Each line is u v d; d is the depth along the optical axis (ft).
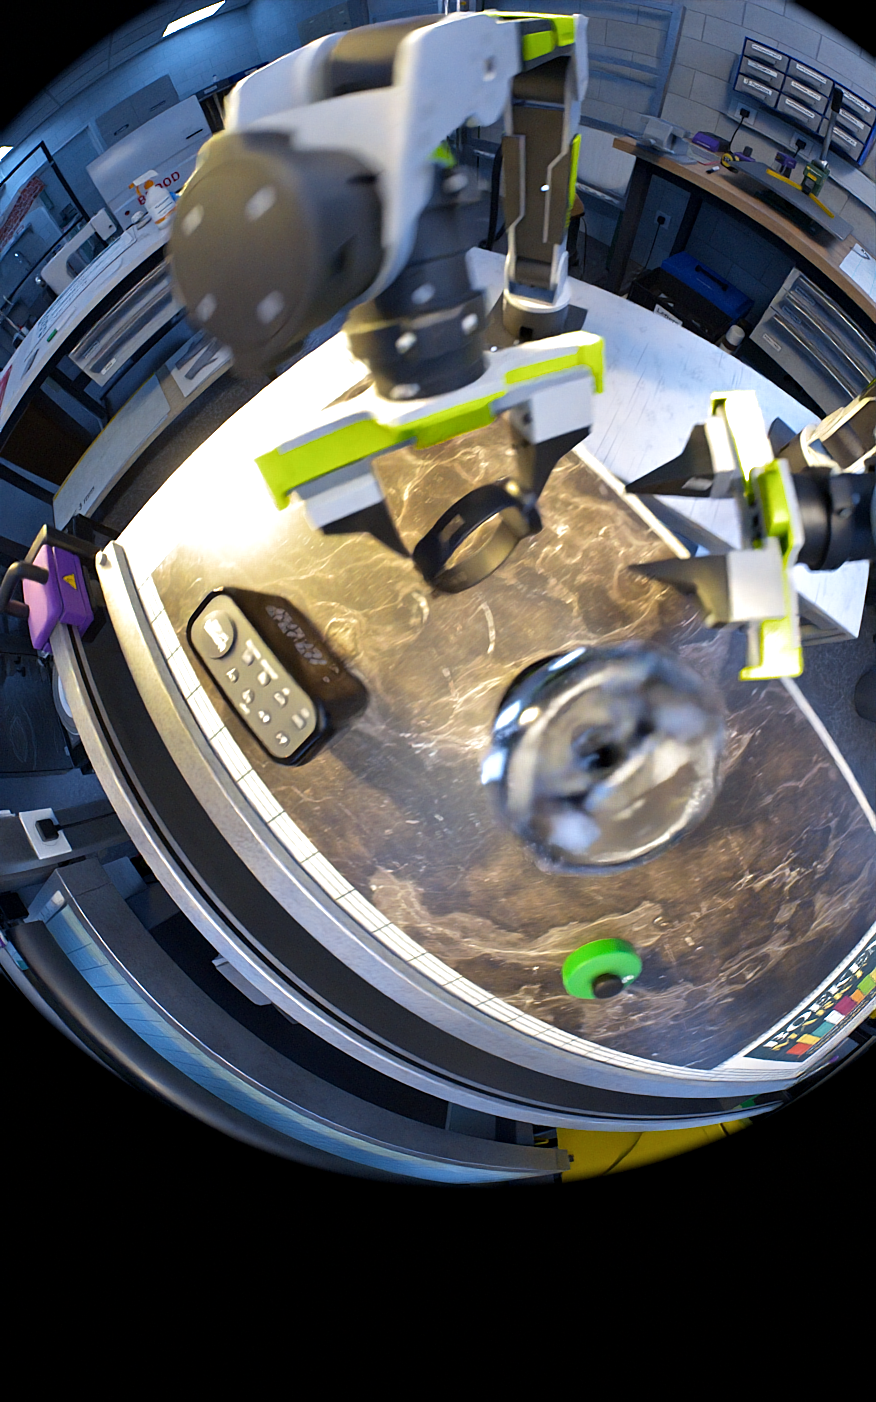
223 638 0.807
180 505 1.226
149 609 1.120
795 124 1.391
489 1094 0.362
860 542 0.496
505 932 0.807
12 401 1.754
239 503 1.203
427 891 0.859
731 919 0.740
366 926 0.823
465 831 0.915
